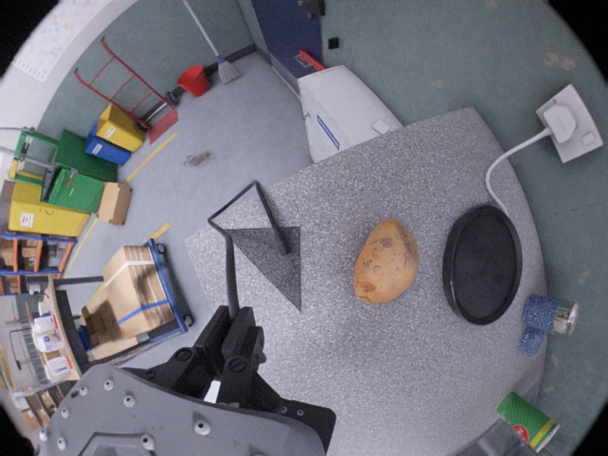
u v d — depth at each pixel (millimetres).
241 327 91
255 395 60
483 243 196
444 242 220
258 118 1251
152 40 643
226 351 75
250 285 246
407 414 205
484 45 98
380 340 222
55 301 466
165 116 1386
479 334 201
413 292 221
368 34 306
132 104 1105
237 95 1296
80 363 478
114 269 878
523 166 177
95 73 506
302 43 620
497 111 172
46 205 774
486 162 214
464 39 122
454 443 175
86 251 1477
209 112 1316
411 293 222
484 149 215
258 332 99
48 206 805
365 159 238
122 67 676
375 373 219
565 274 123
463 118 222
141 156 1395
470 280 196
